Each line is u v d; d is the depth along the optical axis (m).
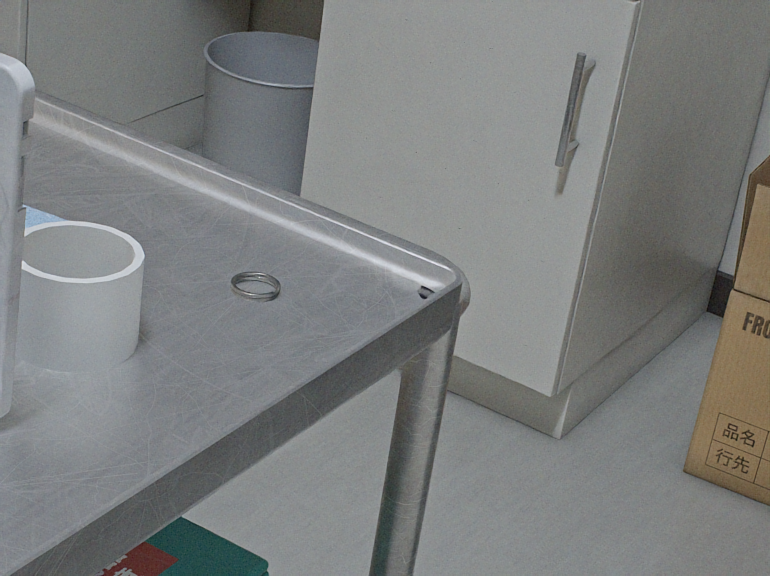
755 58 2.497
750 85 2.526
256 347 0.769
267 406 0.704
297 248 0.865
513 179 2.181
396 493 0.887
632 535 2.185
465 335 2.310
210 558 0.902
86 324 0.718
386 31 2.212
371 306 0.820
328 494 2.172
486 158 2.193
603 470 2.315
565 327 2.216
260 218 0.891
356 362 0.761
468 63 2.159
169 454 0.682
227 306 0.800
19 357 0.732
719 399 2.269
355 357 0.758
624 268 2.329
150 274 0.818
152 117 2.967
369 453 2.271
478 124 2.182
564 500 2.235
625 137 2.138
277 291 0.814
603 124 2.082
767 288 2.173
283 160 2.698
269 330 0.785
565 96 2.098
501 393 2.397
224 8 3.031
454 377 2.434
